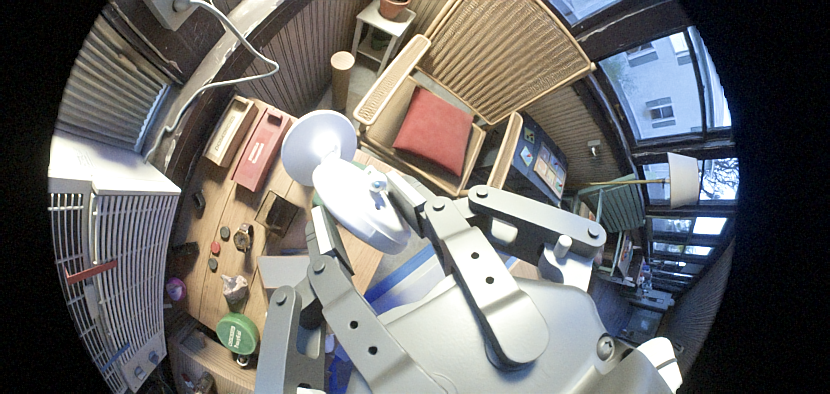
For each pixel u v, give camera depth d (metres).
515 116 0.822
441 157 0.846
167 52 0.149
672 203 0.393
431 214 0.080
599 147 1.003
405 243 0.116
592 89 0.687
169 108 0.233
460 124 0.879
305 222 0.484
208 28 0.207
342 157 0.182
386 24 0.832
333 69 0.783
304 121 0.145
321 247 0.081
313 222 0.102
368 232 0.095
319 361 0.059
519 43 0.551
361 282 0.519
